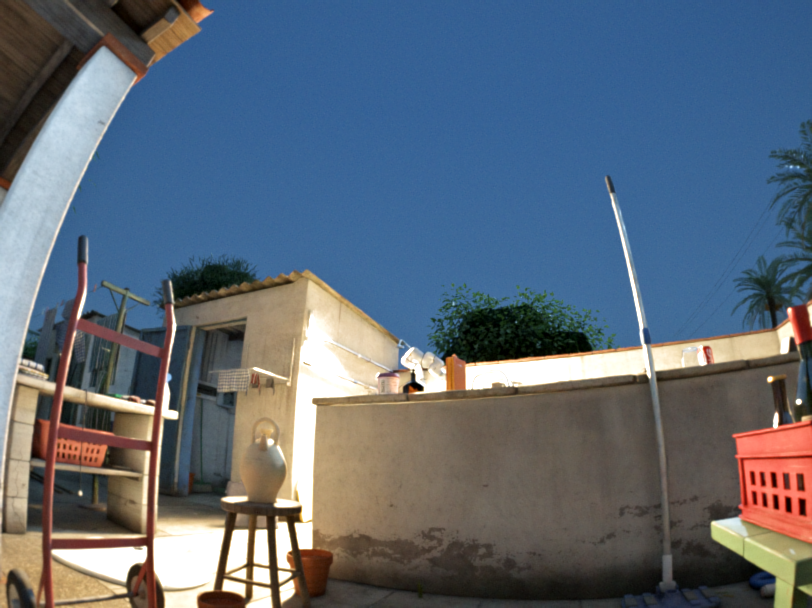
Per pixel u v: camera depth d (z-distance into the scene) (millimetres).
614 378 1524
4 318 906
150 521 879
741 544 418
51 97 1755
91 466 1723
